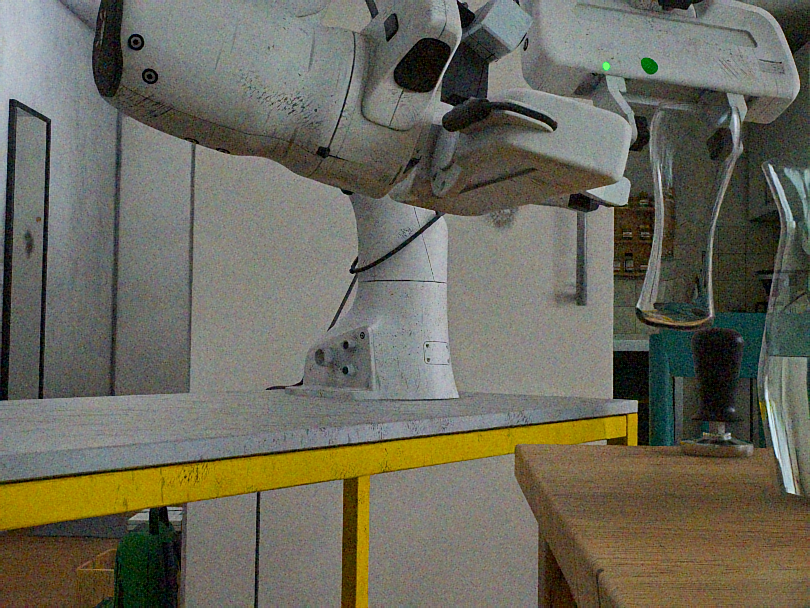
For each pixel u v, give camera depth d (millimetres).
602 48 675
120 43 525
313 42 556
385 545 2212
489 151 548
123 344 5750
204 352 2248
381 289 1218
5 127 4348
